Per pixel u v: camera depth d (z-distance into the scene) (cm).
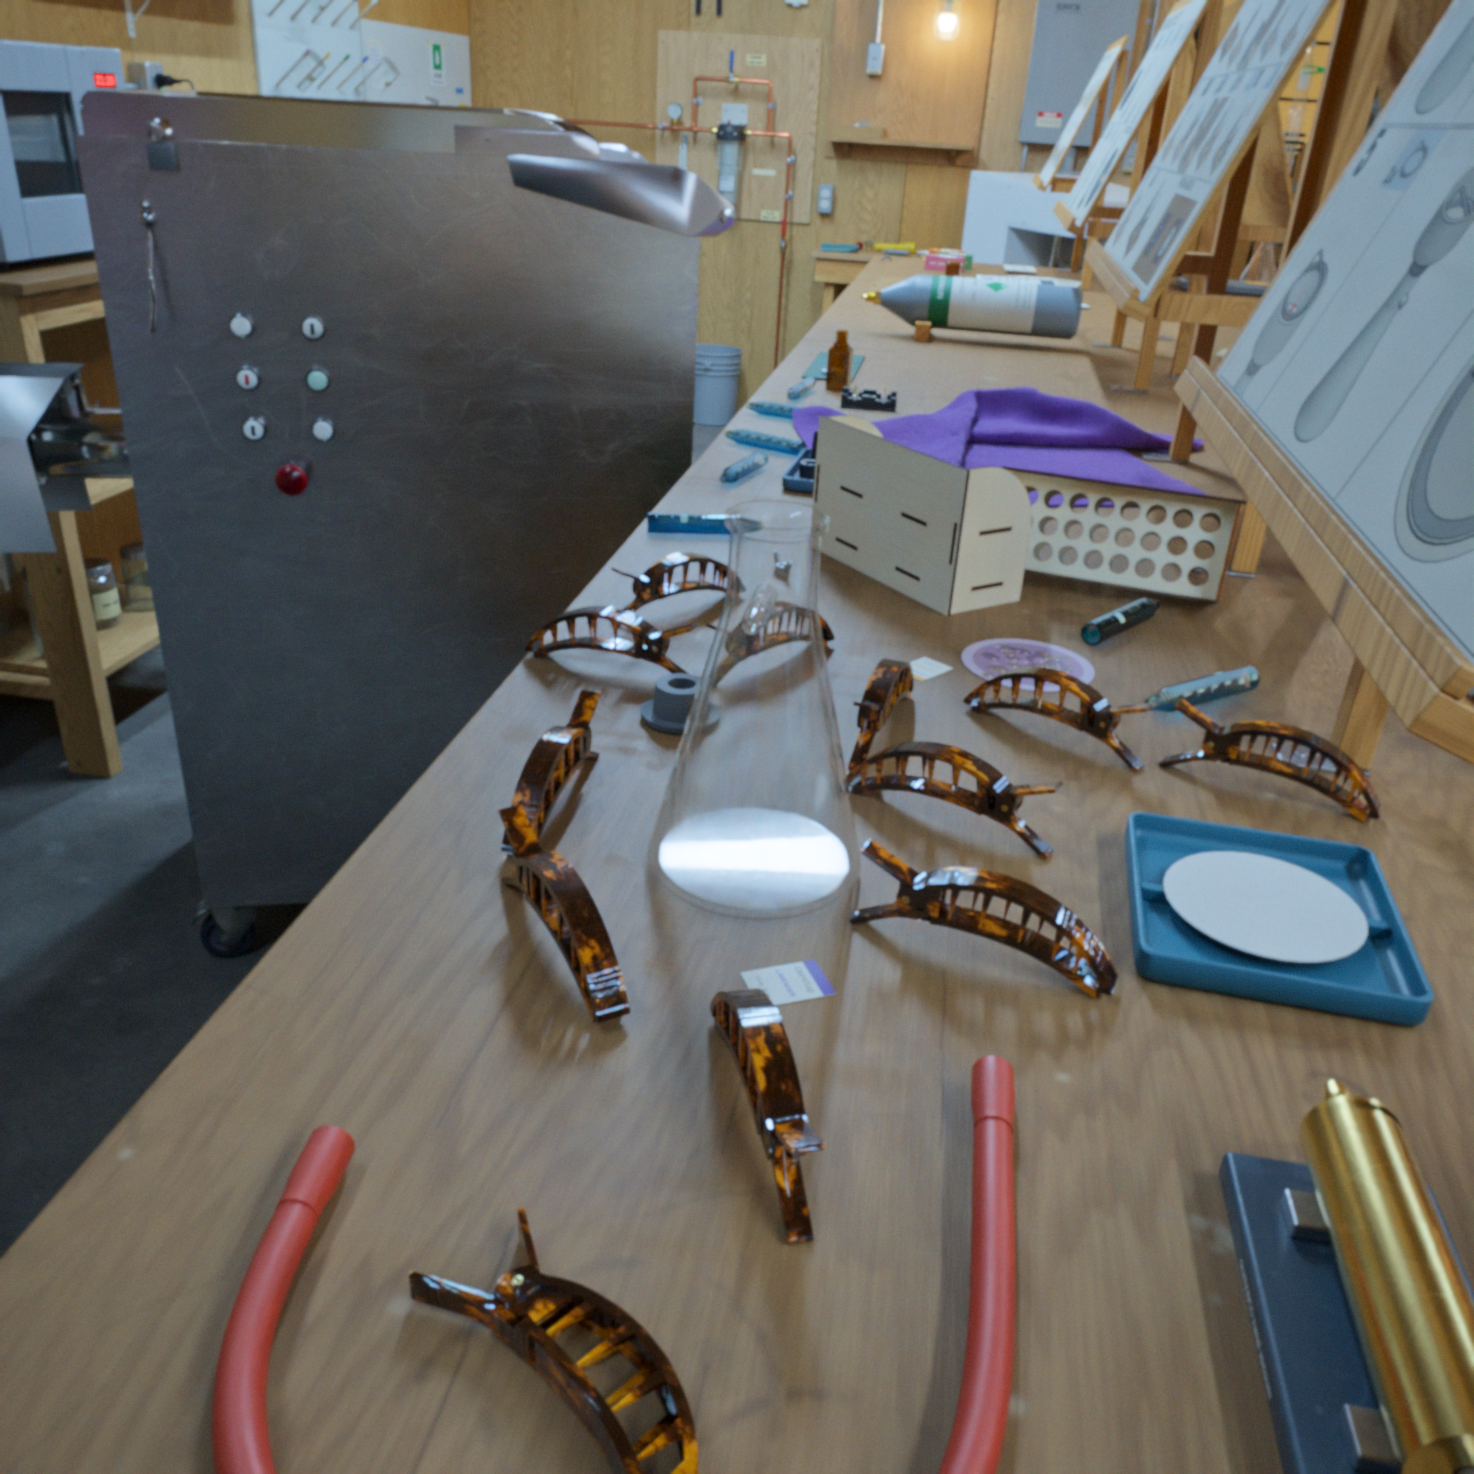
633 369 162.6
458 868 59.9
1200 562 95.7
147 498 158.4
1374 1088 49.4
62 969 189.3
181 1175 42.3
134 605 266.7
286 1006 50.3
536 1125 45.2
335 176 146.1
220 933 190.7
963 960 55.5
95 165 141.1
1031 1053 50.2
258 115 142.3
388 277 152.1
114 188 142.5
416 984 51.9
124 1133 43.8
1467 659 30.2
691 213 155.0
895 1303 39.3
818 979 53.6
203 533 161.6
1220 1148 46.1
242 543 163.1
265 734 175.6
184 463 157.3
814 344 200.0
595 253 155.3
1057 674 74.7
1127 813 68.3
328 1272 39.2
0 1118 161.9
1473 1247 42.5
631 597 93.7
